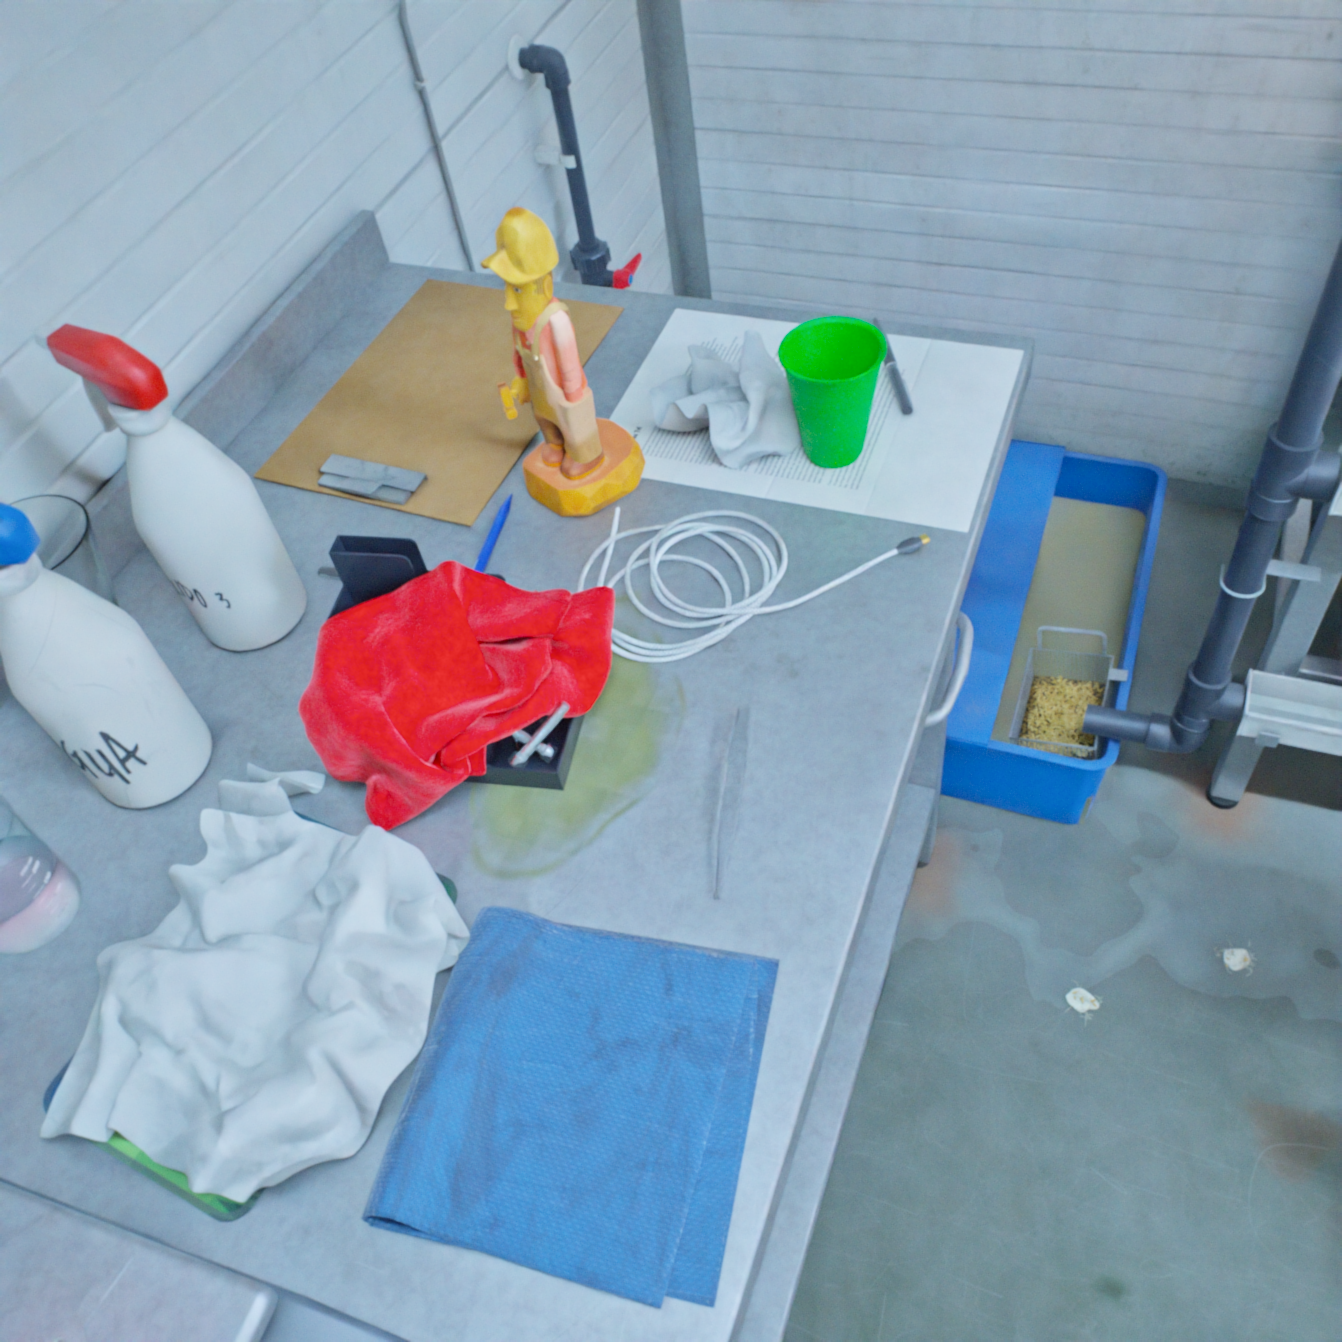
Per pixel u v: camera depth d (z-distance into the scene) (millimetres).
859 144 1858
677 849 791
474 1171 666
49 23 883
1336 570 1358
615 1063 698
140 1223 678
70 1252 559
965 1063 1555
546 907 775
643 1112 678
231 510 862
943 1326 1369
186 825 851
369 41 1223
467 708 802
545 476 1002
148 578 1022
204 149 1047
